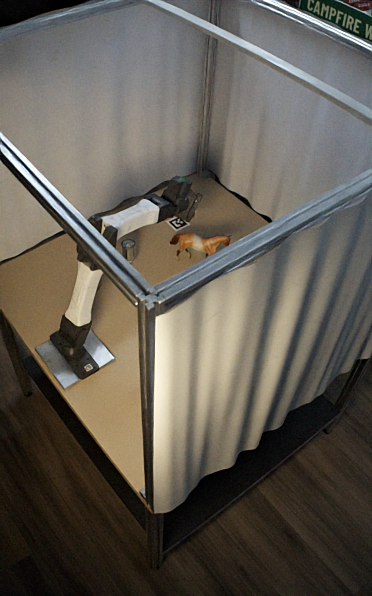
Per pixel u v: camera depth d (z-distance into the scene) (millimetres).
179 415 1054
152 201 1624
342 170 1782
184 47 1901
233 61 1923
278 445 2198
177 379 942
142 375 941
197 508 2016
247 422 1402
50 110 1723
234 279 851
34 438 2414
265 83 1863
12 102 1598
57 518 2184
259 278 889
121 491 2047
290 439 2217
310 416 2289
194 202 1792
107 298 1904
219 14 1825
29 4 5726
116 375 1707
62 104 1734
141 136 2055
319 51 1600
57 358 1718
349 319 1394
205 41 1940
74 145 1872
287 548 2142
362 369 2062
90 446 2161
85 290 1555
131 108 1947
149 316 793
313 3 2231
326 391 2639
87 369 1686
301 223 915
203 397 1088
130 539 2146
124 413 1623
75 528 2162
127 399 1654
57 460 2353
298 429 2247
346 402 2266
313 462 2397
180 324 825
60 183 1954
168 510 1426
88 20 1586
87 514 2204
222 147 2233
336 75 1585
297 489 2312
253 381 1209
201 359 971
